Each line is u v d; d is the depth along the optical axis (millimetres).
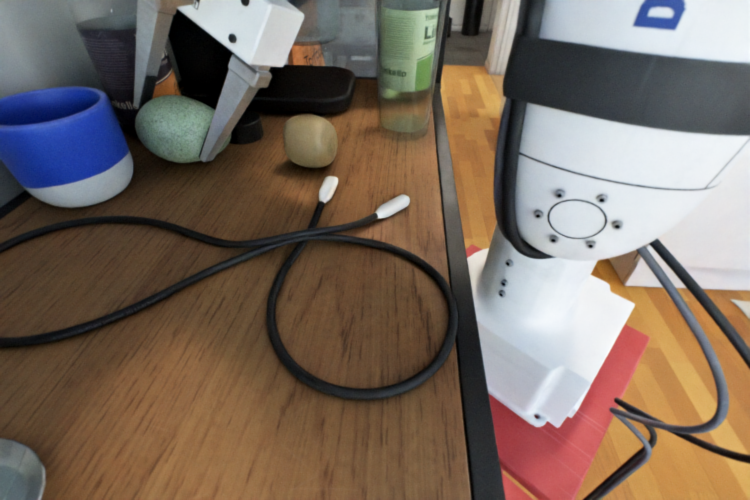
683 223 1167
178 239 279
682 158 120
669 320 1308
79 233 284
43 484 153
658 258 1262
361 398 185
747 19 95
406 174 352
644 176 127
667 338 1252
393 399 188
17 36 334
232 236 282
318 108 440
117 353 207
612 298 341
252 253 261
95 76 419
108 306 231
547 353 298
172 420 180
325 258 265
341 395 185
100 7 421
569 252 164
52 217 298
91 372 198
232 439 173
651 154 121
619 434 1019
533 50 120
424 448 171
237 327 220
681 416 1058
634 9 103
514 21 3038
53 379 195
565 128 129
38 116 309
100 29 375
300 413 183
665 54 105
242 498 156
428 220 299
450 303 229
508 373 323
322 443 172
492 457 169
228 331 218
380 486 160
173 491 158
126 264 259
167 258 264
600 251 157
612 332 313
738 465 966
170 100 327
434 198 322
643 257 208
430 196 325
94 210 306
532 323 314
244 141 393
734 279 1377
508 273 300
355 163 367
